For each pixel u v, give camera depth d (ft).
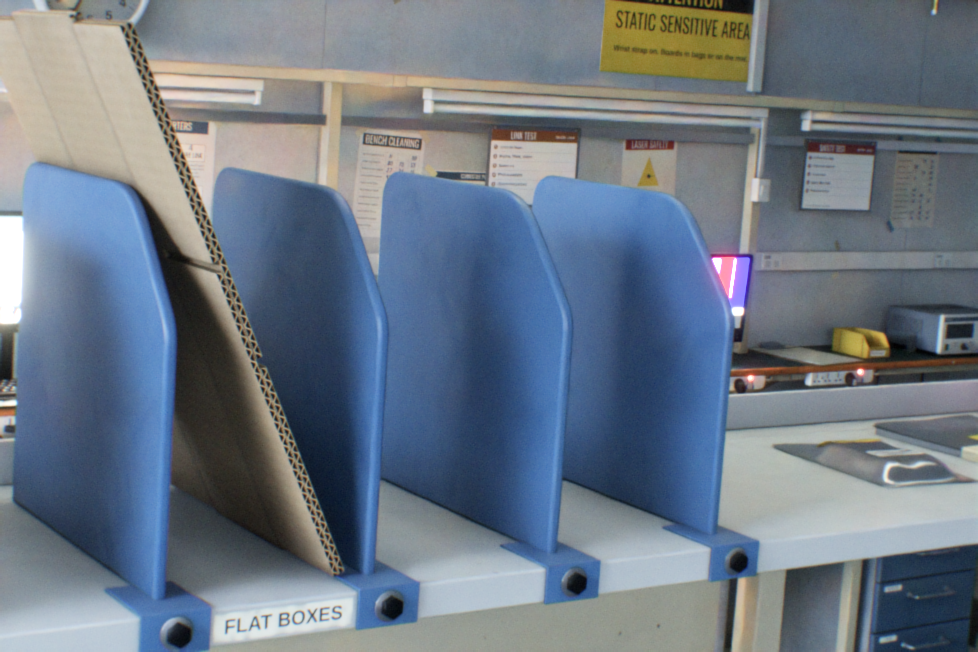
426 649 4.821
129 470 3.241
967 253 20.708
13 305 14.021
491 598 3.489
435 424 3.985
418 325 4.039
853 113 18.010
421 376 4.031
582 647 5.122
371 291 3.368
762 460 4.694
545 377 3.632
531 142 16.734
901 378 20.490
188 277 3.261
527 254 3.678
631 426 4.091
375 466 3.375
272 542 3.575
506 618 4.956
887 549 4.092
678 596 5.297
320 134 15.914
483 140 16.874
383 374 3.355
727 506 4.166
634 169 17.913
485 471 3.821
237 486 3.593
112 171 3.339
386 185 4.147
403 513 3.901
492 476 3.799
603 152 17.673
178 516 3.751
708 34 18.173
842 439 5.045
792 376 17.979
